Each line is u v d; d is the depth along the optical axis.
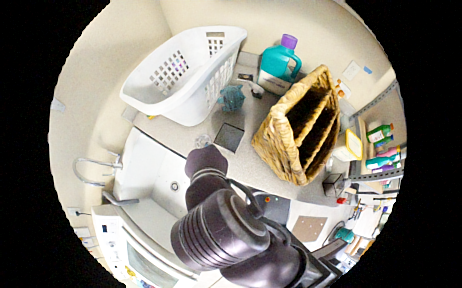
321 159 0.273
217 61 0.222
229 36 0.351
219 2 0.203
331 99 0.257
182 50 0.408
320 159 0.277
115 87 0.295
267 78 0.395
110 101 0.297
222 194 0.074
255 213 0.068
